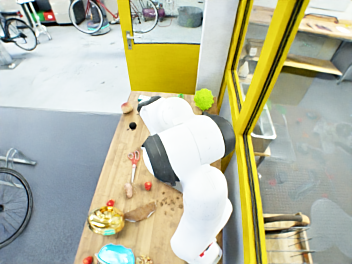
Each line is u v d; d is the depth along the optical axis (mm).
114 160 1159
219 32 1369
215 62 1576
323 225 1629
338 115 2617
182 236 542
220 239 886
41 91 2839
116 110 2561
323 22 2772
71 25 4600
